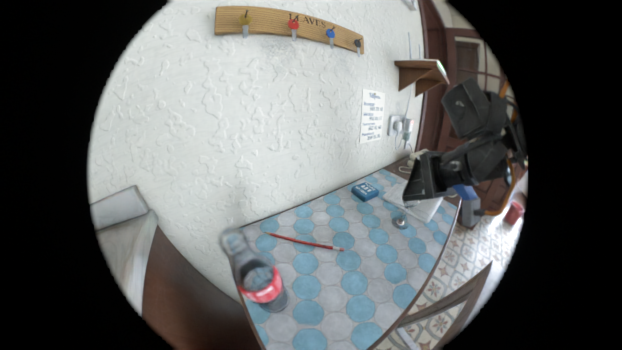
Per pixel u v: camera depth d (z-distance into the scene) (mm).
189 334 103
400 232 283
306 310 163
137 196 152
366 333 119
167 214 214
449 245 879
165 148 180
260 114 257
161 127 163
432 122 1183
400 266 211
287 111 283
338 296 181
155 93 135
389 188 442
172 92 153
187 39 125
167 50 114
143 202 167
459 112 108
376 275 205
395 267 211
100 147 87
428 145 1303
